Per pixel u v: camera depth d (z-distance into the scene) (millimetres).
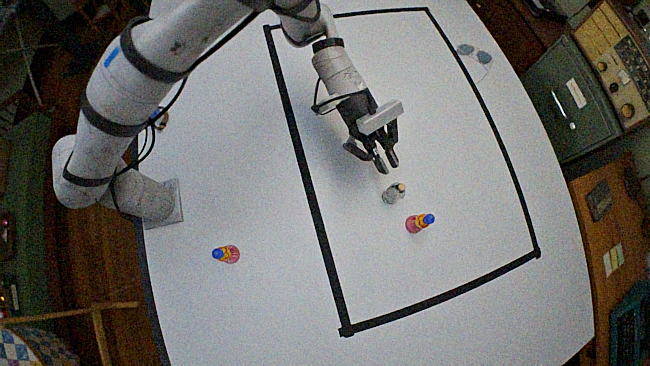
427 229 621
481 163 667
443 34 787
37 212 1042
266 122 689
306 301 579
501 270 592
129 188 434
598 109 525
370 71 734
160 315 561
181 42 208
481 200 640
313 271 596
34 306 844
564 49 581
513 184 652
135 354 1195
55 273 1077
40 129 1131
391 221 626
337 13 799
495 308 568
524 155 676
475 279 588
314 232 619
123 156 1500
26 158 1017
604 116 510
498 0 982
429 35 783
